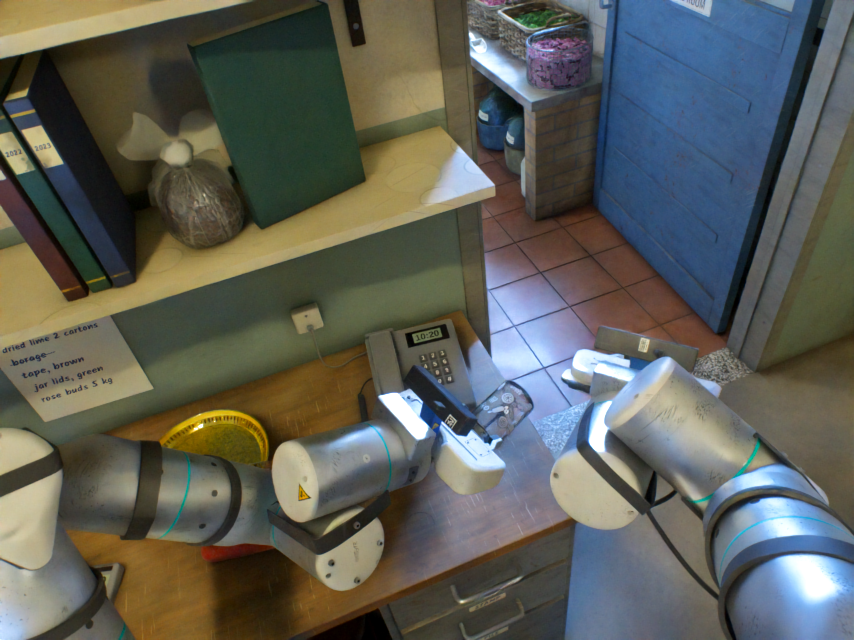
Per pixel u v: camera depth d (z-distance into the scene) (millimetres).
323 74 842
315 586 969
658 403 589
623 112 2468
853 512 1711
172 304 1137
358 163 951
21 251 949
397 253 1247
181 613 963
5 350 1072
